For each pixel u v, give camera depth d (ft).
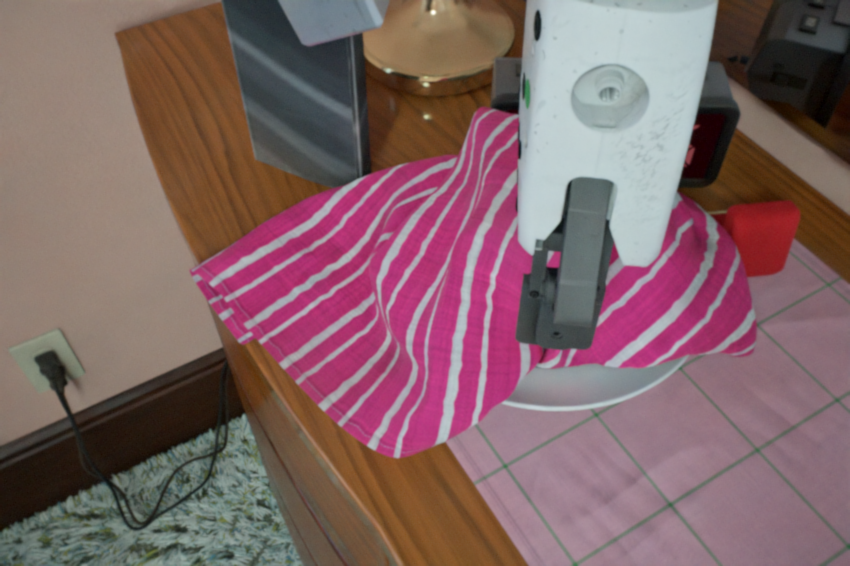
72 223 3.410
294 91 2.139
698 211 1.946
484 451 1.811
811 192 2.338
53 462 4.296
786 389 1.913
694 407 1.882
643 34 0.684
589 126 0.755
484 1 2.781
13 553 4.398
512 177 1.770
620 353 1.704
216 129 2.521
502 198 1.751
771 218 1.925
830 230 2.243
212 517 4.530
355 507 1.780
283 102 2.189
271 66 2.113
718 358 1.969
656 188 0.795
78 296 3.694
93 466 4.089
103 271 3.671
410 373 1.847
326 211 2.228
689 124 0.747
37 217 3.303
